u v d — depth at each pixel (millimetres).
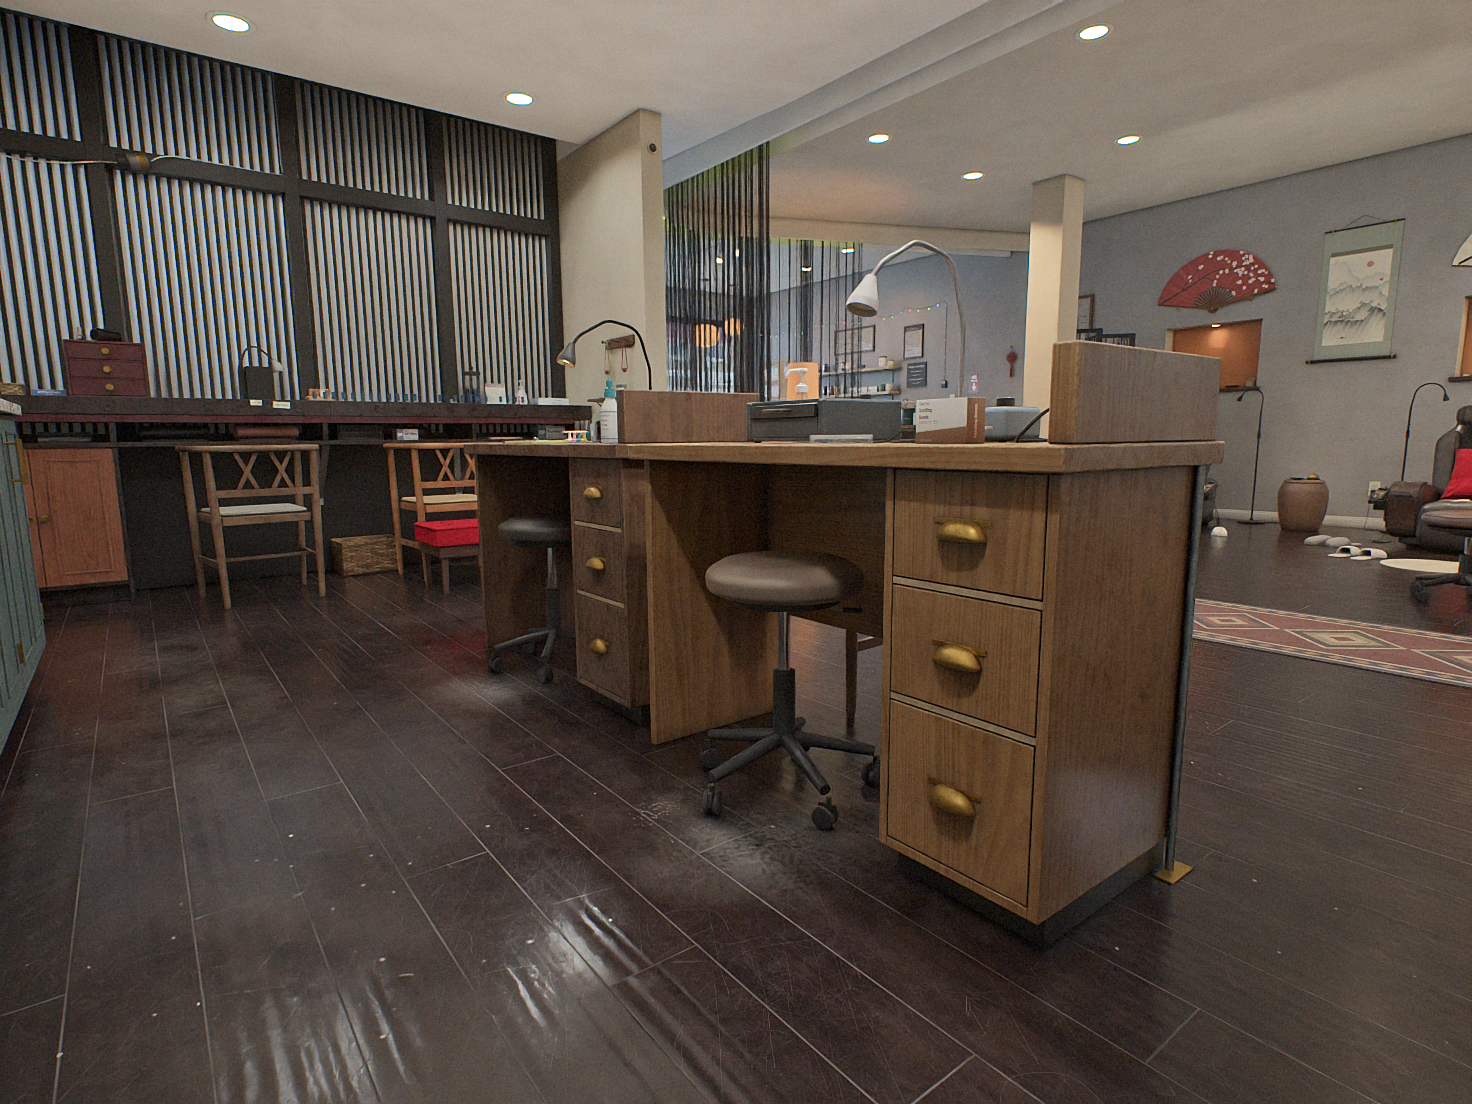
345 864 1445
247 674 2629
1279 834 1522
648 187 4512
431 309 4981
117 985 1128
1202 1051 990
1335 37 4249
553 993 1104
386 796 1719
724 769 1625
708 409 2113
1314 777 1772
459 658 2798
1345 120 5383
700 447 1659
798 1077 955
